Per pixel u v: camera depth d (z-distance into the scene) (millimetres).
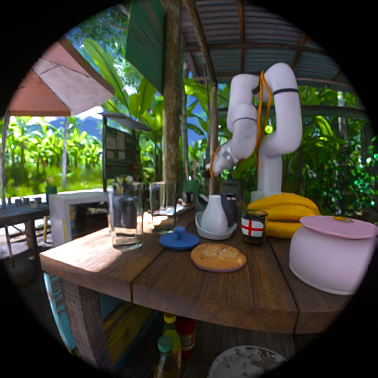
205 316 180
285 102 451
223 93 3210
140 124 2728
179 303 188
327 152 5294
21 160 8822
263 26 1269
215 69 2085
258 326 164
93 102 2002
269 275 222
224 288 198
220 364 450
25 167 9612
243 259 253
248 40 1507
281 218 364
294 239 233
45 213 1579
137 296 204
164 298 193
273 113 2125
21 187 7644
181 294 187
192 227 440
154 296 197
